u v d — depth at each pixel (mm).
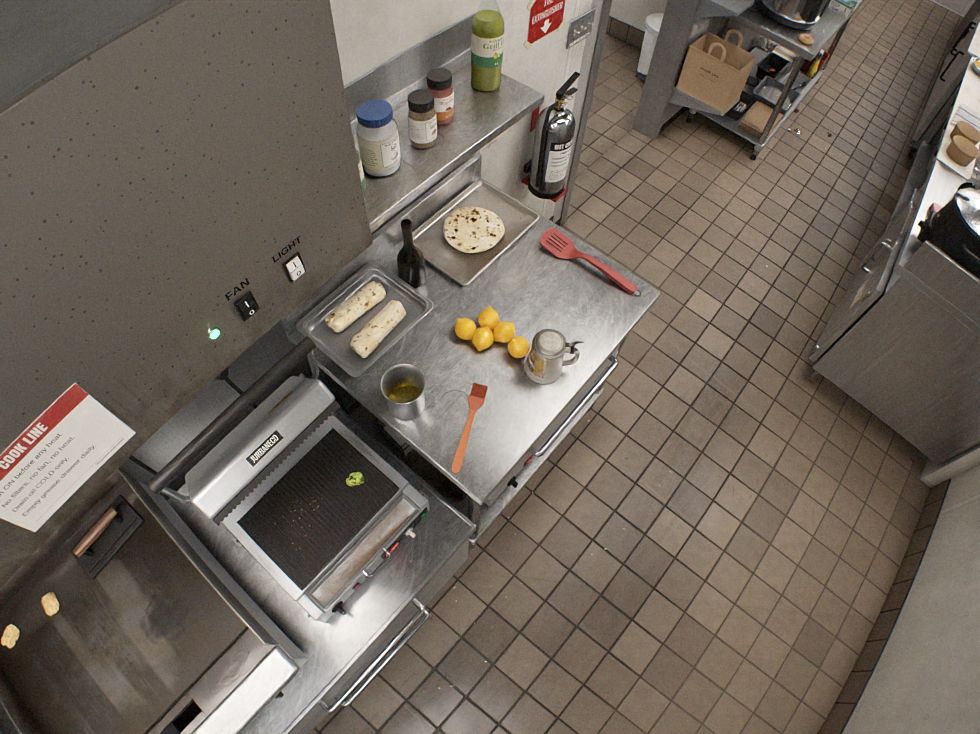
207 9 382
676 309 2815
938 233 1756
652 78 3094
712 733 1926
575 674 2035
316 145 581
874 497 2373
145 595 1242
